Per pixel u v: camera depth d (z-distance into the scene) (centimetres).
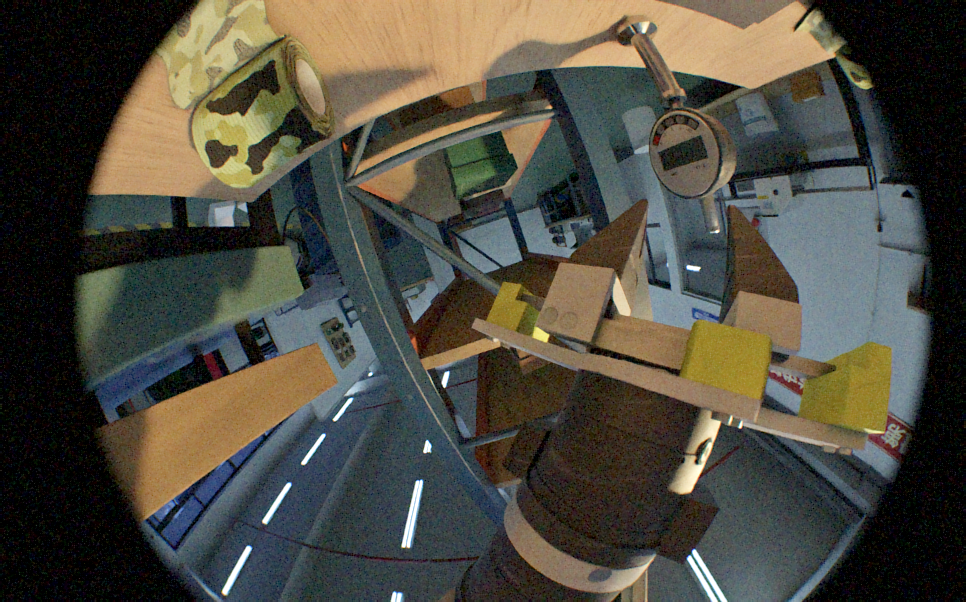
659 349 6.3
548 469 6.0
